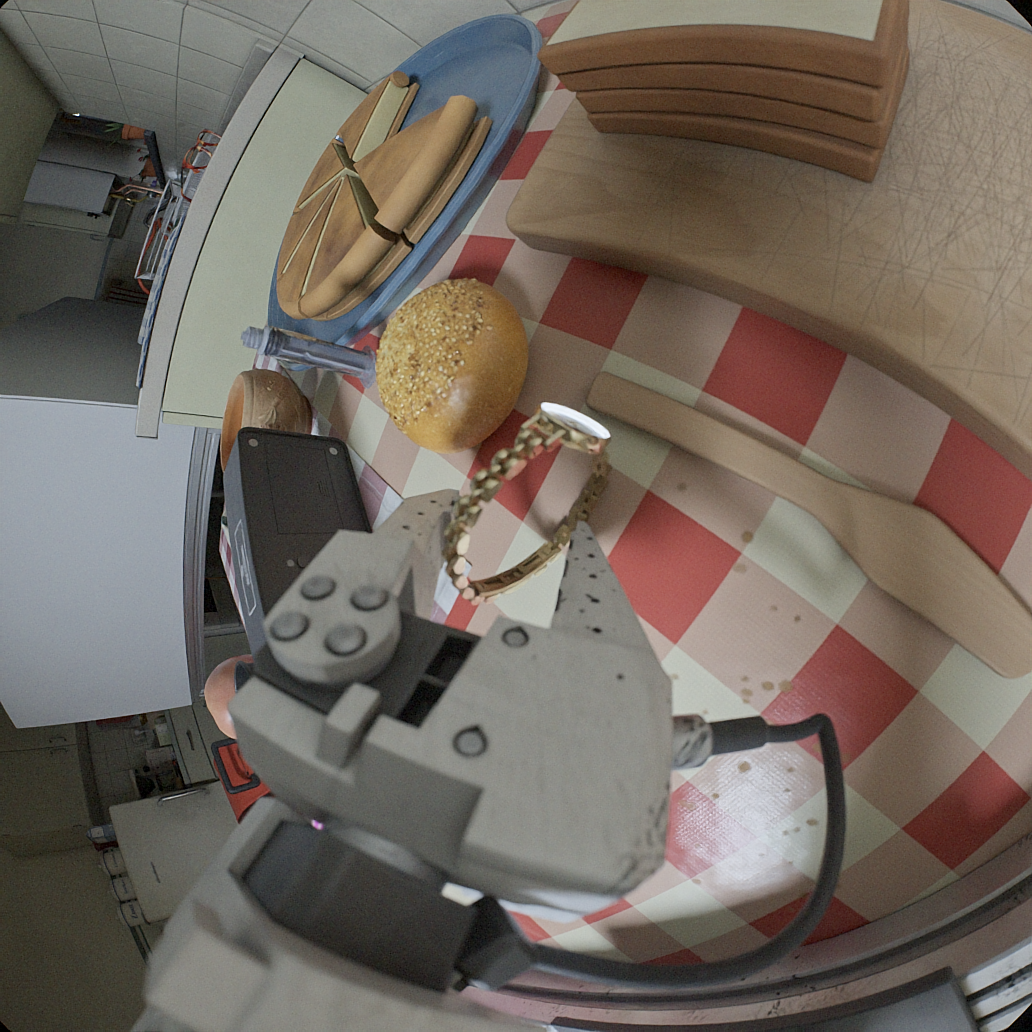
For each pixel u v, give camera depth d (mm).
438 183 167
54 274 1228
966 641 53
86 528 594
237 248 386
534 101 137
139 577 755
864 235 58
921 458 67
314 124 335
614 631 73
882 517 72
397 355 139
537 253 143
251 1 127
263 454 181
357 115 217
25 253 959
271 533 164
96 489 584
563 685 53
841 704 78
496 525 156
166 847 874
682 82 60
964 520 58
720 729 61
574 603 81
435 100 197
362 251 179
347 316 238
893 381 70
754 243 78
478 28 152
